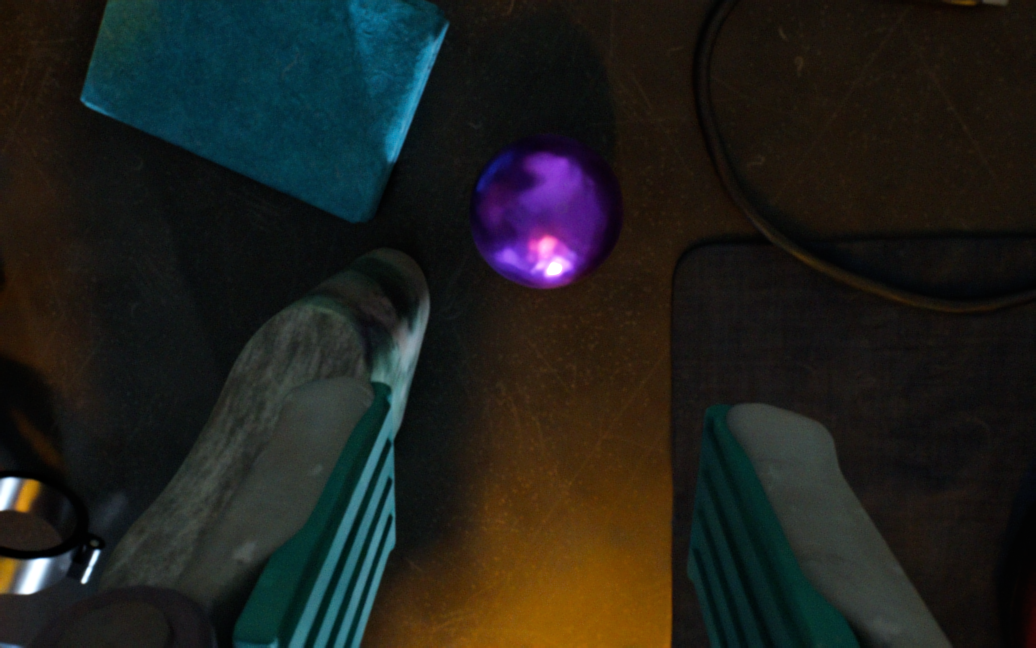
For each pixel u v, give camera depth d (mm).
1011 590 228
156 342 280
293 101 241
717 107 232
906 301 224
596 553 262
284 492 80
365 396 99
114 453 290
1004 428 229
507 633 273
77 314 284
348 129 239
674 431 247
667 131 236
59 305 284
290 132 243
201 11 242
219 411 173
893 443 235
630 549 259
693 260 237
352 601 87
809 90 226
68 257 281
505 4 238
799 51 225
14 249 284
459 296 256
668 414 250
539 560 266
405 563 276
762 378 239
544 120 242
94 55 251
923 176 225
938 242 224
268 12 238
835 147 228
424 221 254
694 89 230
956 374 229
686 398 245
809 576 69
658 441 252
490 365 258
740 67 229
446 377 261
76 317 284
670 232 240
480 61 242
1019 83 216
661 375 248
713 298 238
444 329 259
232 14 240
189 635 62
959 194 224
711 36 225
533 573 267
